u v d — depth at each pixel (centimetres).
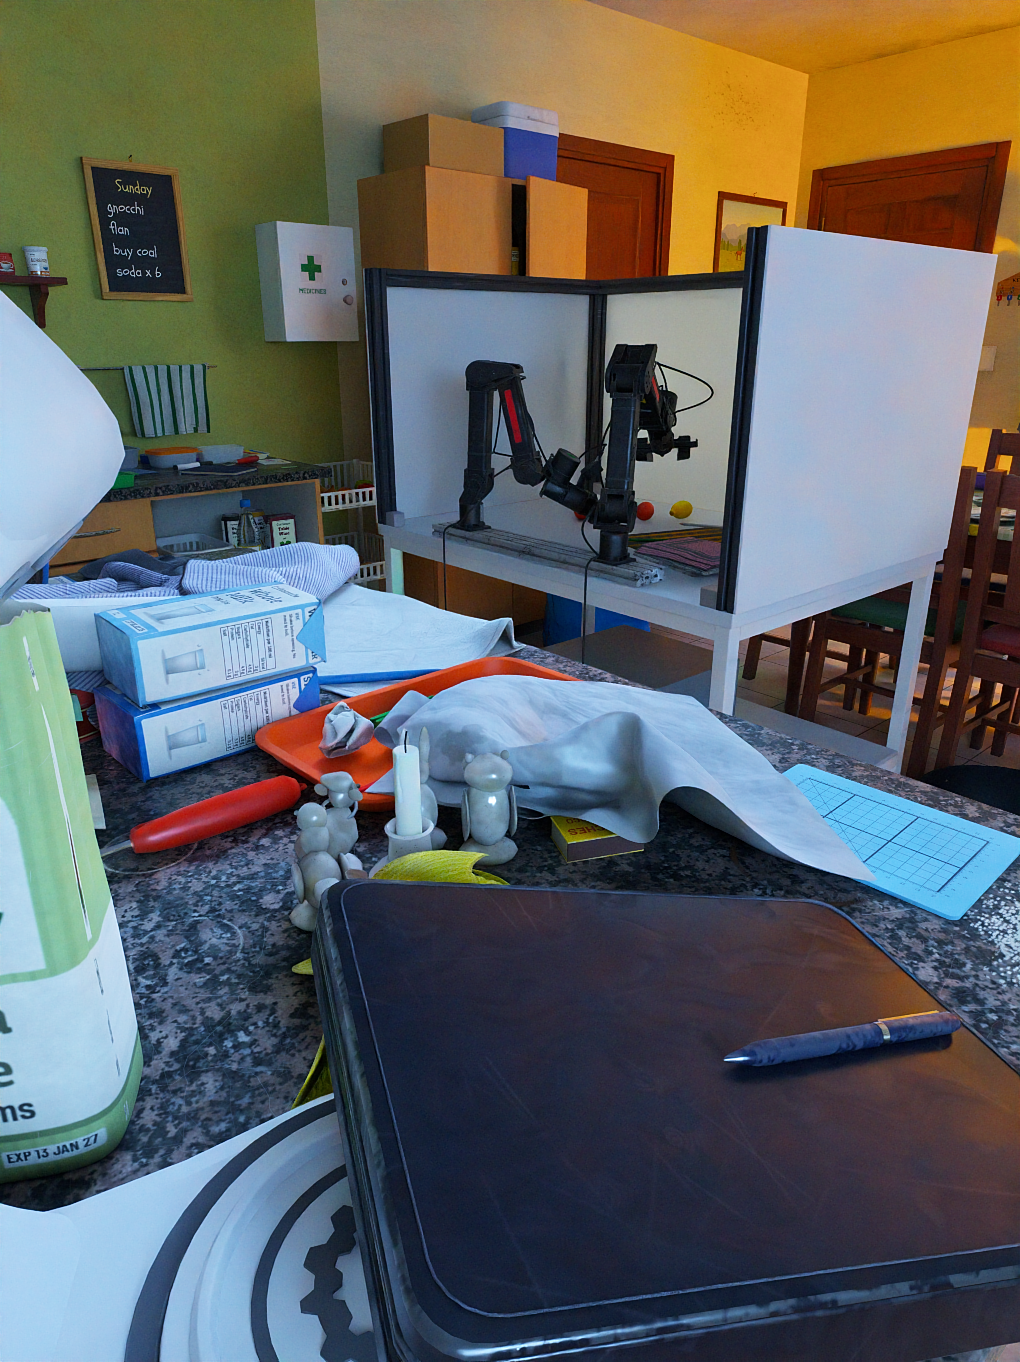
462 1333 22.8
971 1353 32.4
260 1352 28.1
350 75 321.5
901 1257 28.3
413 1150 27.8
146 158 285.5
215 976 51.7
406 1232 25.2
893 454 189.2
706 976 41.0
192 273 303.9
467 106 355.5
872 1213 29.7
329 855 55.2
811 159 495.3
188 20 283.1
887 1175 31.6
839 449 174.7
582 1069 33.1
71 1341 29.4
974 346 200.1
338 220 332.8
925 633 258.6
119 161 279.3
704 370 259.1
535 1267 24.9
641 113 415.4
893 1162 32.2
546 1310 23.8
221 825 65.6
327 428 352.3
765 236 144.6
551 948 40.3
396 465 250.1
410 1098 29.8
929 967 52.2
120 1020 40.4
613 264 431.6
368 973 35.6
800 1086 35.1
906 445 191.8
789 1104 33.9
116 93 275.4
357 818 68.7
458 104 352.7
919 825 66.8
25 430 16.6
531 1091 31.4
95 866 38.8
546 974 38.3
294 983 51.1
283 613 78.0
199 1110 42.7
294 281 311.8
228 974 51.8
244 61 297.0
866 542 191.6
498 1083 31.4
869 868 61.4
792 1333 26.2
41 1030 36.4
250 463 299.6
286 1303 29.7
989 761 282.3
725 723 85.5
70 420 18.0
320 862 54.3
